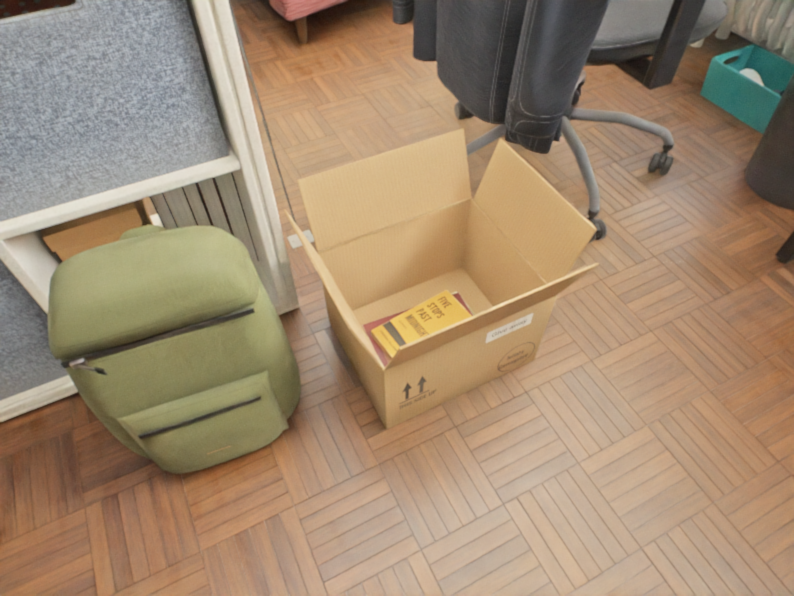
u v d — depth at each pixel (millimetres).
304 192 900
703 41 1805
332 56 1788
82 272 640
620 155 1449
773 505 877
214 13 660
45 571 824
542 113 929
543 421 972
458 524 862
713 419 972
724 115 1561
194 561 831
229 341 718
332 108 1598
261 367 777
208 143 795
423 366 855
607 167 1418
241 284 681
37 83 640
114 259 646
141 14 638
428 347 782
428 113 1578
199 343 700
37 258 861
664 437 951
